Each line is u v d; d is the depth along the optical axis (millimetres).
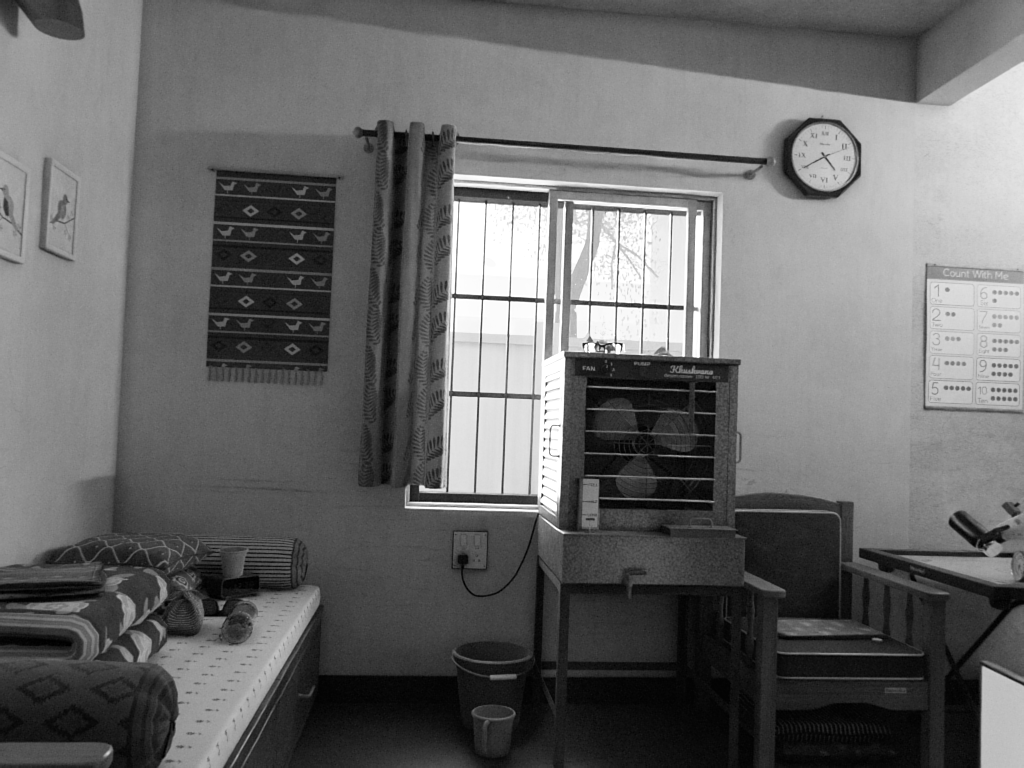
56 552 2589
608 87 3303
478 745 2653
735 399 2752
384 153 3028
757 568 3108
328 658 3106
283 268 3143
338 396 3148
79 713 1303
